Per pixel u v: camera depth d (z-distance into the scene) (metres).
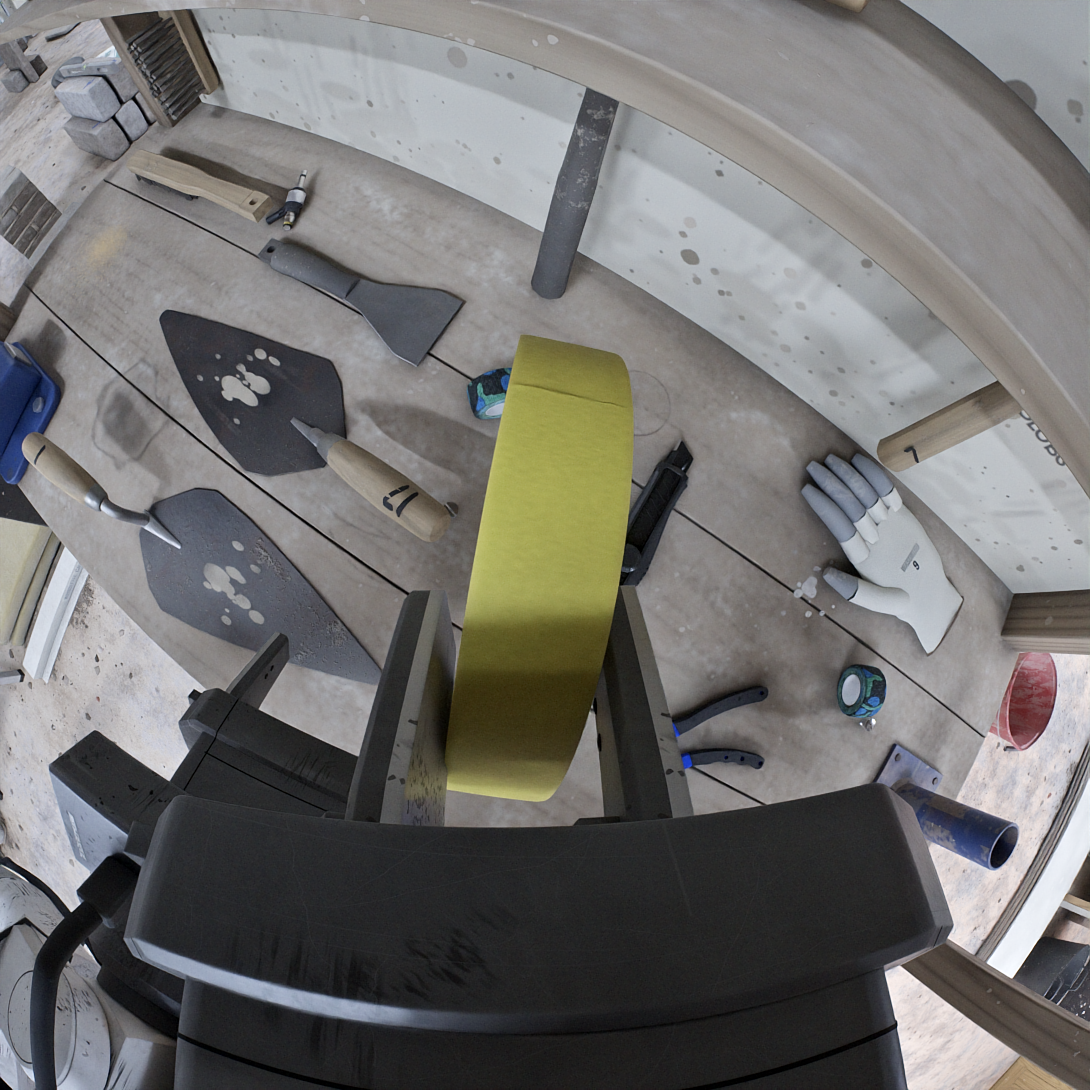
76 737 1.122
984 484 0.408
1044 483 0.342
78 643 1.159
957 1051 1.246
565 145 0.363
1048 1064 0.101
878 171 0.095
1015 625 0.483
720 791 0.451
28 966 0.075
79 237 0.443
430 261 0.478
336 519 0.446
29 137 1.281
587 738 0.446
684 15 0.096
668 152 0.319
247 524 0.434
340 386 0.456
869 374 0.404
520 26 0.095
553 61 0.104
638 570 0.453
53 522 0.411
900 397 0.400
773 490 0.486
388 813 0.067
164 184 0.433
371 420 0.457
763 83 0.094
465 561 0.453
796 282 0.368
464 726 0.095
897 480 0.503
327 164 0.481
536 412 0.098
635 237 0.430
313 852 0.051
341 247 0.472
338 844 0.052
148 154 0.420
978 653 0.495
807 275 0.354
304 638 0.430
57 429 0.420
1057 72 0.090
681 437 0.482
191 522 0.428
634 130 0.315
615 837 0.054
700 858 0.051
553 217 0.371
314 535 0.442
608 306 0.490
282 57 0.358
